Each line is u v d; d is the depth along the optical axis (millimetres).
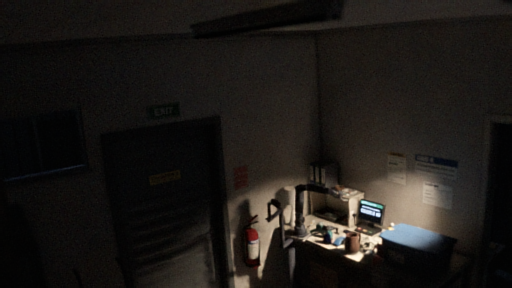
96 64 3087
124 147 3422
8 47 2677
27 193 2899
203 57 3618
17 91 2774
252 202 4140
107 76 3150
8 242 1180
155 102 3414
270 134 4163
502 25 2771
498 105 2918
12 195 2835
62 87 2960
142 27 2608
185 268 3914
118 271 3397
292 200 4183
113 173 3266
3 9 1307
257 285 4325
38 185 2941
